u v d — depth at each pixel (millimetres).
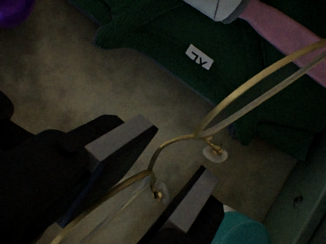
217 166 409
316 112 401
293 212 399
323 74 360
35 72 348
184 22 359
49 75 352
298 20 389
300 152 402
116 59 370
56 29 351
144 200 389
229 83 377
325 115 404
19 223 70
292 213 399
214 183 123
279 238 394
